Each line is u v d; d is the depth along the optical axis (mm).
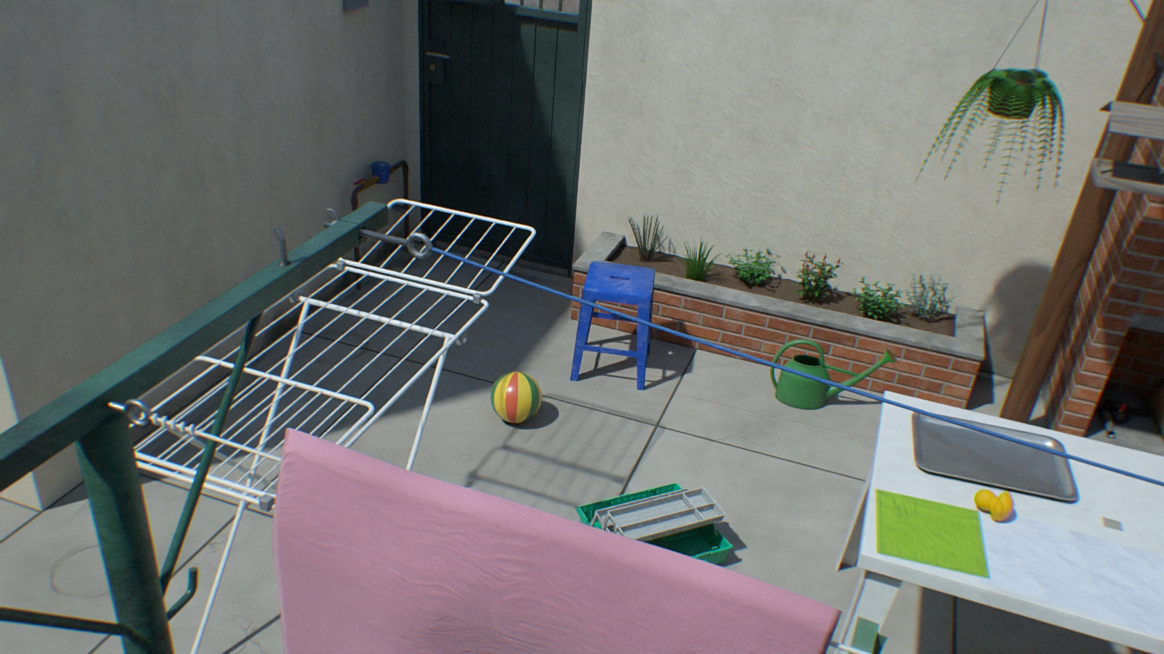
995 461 2687
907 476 2601
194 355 999
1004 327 4438
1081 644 3083
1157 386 4245
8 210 2864
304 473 830
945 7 3920
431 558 808
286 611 908
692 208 4697
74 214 3099
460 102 4899
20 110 2824
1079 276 3597
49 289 3074
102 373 914
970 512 2485
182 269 3646
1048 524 2468
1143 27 3202
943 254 4380
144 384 937
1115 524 3624
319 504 834
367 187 4638
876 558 2310
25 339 3032
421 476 793
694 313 4448
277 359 4194
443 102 4932
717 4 4219
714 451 3837
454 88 4875
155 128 3346
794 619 719
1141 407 4214
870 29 4053
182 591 3000
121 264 3343
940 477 2608
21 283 2968
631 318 1183
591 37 4480
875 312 4358
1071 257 3569
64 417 852
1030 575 2297
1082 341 3904
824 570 3288
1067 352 4113
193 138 3537
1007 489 2584
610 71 4523
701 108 4454
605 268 4189
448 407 3970
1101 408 4124
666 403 4114
